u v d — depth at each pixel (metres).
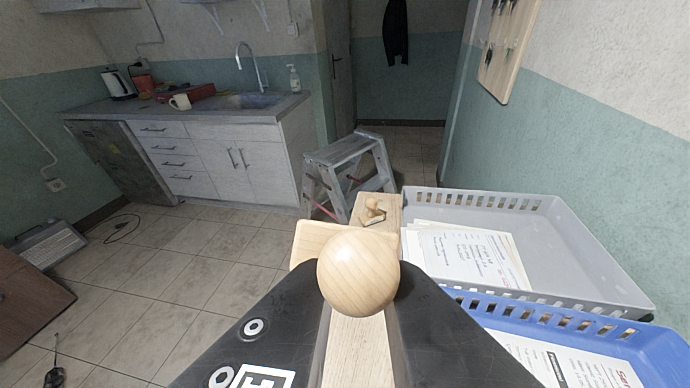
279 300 0.082
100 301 1.426
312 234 0.131
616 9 0.448
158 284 1.494
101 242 1.843
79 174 1.893
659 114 0.359
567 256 0.459
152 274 1.560
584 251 0.435
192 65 1.903
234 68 1.838
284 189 1.710
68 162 1.827
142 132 1.695
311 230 0.131
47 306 1.304
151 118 1.545
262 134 1.467
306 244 0.130
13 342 1.199
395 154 2.697
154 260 1.656
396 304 0.080
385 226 0.563
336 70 2.235
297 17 1.537
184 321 1.289
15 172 1.583
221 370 0.058
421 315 0.076
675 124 0.338
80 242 1.779
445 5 2.503
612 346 0.336
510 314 0.361
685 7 0.338
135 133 1.717
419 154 2.658
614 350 0.332
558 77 0.598
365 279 0.072
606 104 0.452
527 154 0.713
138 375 1.100
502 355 0.063
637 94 0.395
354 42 2.895
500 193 0.541
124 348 1.200
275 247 1.676
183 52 1.856
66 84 1.786
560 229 0.499
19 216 1.614
